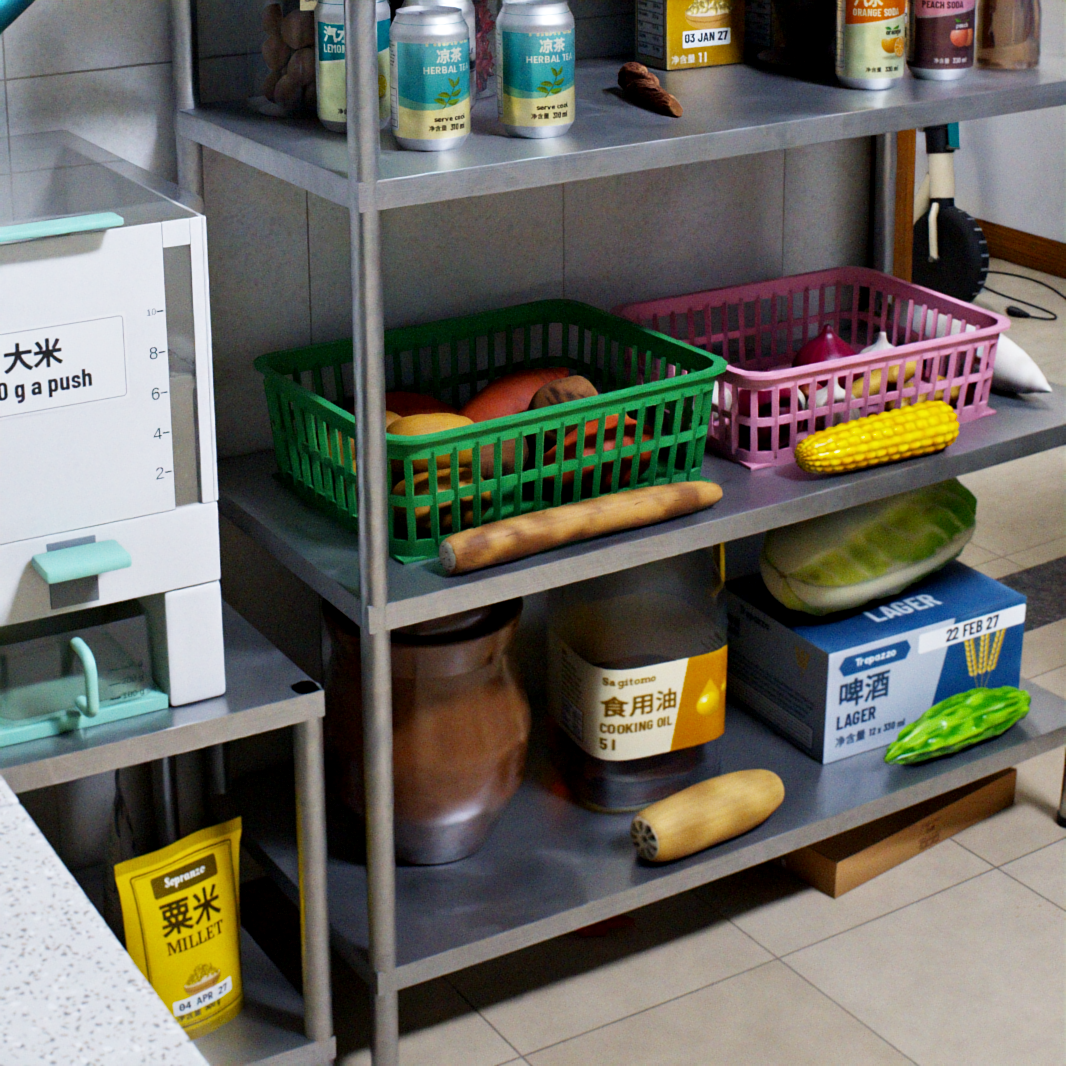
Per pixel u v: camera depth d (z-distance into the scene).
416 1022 1.815
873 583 2.023
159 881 1.659
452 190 1.581
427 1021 1.816
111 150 1.867
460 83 1.638
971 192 4.447
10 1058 0.556
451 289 2.063
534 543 1.686
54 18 1.821
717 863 1.840
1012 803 2.147
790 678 2.043
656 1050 1.756
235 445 1.976
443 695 1.787
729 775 1.882
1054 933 1.894
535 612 2.181
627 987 1.856
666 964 1.891
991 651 2.074
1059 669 2.459
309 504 1.832
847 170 2.287
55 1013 0.578
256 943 1.824
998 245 4.375
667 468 1.816
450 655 1.776
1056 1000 1.785
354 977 1.891
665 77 1.954
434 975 1.705
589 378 2.162
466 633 1.806
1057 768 2.216
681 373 1.890
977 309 2.026
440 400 1.985
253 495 1.858
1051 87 1.875
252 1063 1.644
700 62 2.001
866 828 2.040
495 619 1.846
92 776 1.961
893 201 2.279
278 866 1.854
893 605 2.080
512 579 1.670
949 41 1.884
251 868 2.066
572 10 2.077
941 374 2.072
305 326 1.991
